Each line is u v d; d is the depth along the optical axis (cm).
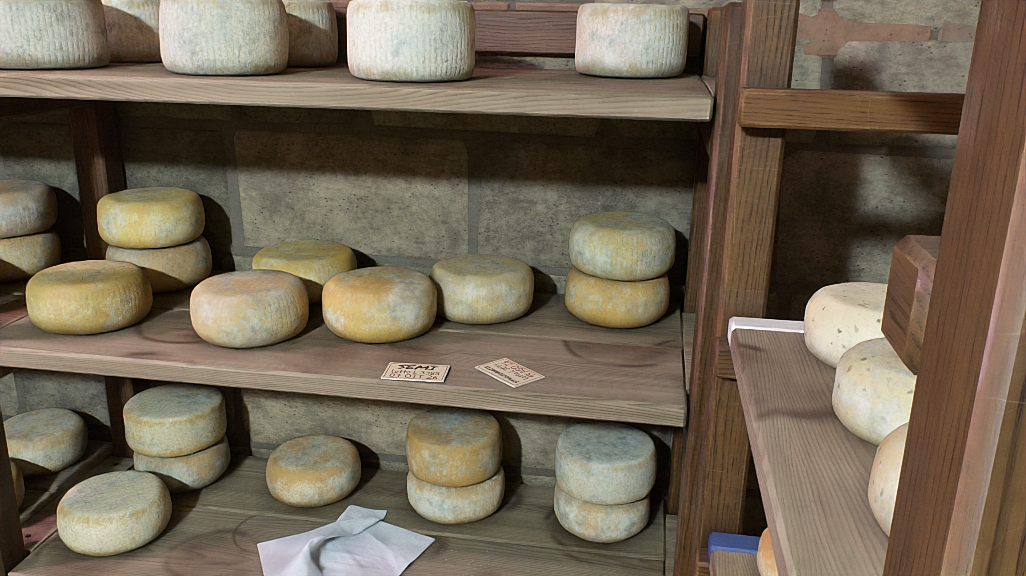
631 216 124.7
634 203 130.9
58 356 108.8
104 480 132.0
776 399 60.3
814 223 127.3
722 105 86.9
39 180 146.2
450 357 109.7
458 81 99.0
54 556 124.8
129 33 118.5
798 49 120.8
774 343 70.7
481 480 132.5
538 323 122.4
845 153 124.1
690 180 128.5
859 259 127.7
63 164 144.6
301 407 150.7
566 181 131.6
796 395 61.0
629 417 98.5
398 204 137.1
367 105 92.9
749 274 76.7
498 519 136.0
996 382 16.6
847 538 44.3
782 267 130.1
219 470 143.7
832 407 59.2
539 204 133.4
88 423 159.2
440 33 94.2
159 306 126.2
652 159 128.6
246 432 154.6
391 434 149.4
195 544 128.2
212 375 105.9
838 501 47.6
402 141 134.1
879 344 56.9
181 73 100.4
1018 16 16.2
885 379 52.3
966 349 17.6
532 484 147.8
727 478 82.8
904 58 118.7
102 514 123.2
